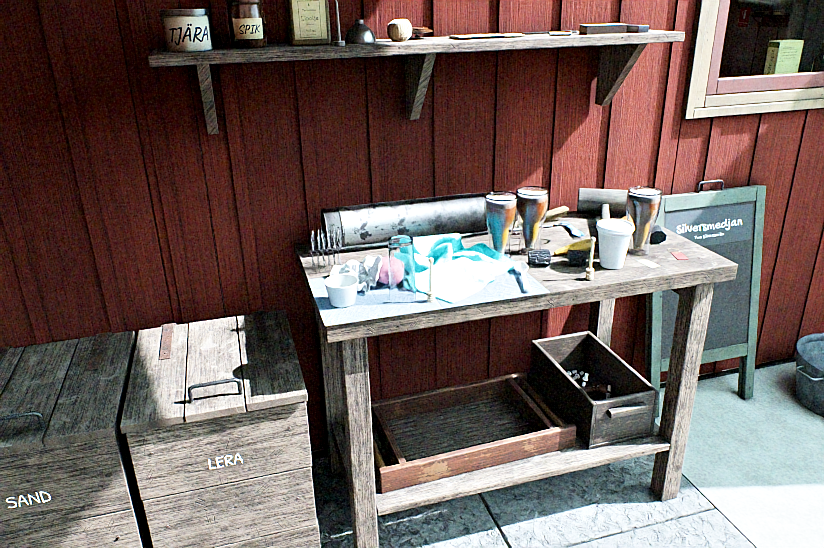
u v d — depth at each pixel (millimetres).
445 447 1954
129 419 1449
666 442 1966
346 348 1526
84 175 1739
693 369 1869
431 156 2001
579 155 2143
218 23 1694
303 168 1897
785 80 2259
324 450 2334
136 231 1838
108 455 1458
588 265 1744
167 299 1936
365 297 1583
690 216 2292
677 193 2309
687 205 2274
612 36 1756
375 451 1871
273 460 1585
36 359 1702
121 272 1869
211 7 1676
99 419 1451
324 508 2055
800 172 2419
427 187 2035
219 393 1536
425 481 1821
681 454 1989
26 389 1571
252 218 1917
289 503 1646
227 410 1482
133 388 1565
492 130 2025
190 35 1530
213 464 1542
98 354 1711
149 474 1504
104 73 1671
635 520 1979
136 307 1918
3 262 1771
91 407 1494
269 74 1783
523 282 1617
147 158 1775
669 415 1944
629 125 2154
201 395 1530
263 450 1567
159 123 1744
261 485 1602
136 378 1606
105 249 1825
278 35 1753
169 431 1478
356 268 1673
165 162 1784
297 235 1975
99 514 1507
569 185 2174
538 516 2003
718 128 2246
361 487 1691
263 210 1917
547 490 2106
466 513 2022
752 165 2347
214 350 1725
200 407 1485
